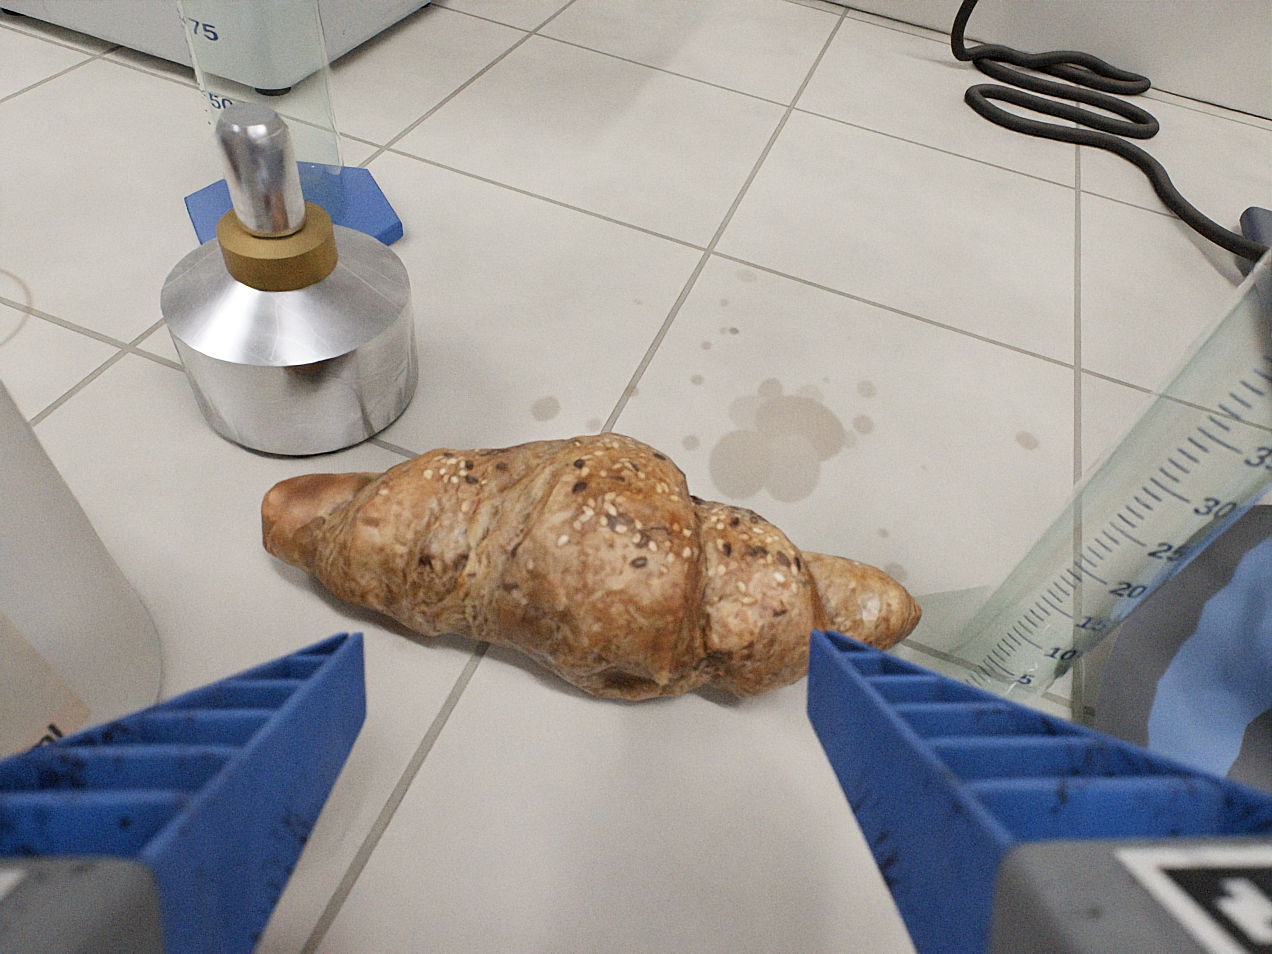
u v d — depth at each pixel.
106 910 0.068
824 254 0.344
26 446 0.137
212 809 0.084
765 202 0.365
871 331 0.313
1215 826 0.091
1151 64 0.500
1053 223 0.384
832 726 0.131
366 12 0.395
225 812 0.087
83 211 0.303
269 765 0.099
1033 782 0.090
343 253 0.231
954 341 0.315
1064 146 0.441
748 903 0.176
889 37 0.513
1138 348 0.327
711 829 0.185
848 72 0.470
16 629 0.135
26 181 0.310
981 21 0.515
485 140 0.371
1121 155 0.442
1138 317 0.341
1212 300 0.357
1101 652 0.229
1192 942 0.065
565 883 0.174
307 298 0.217
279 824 0.103
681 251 0.333
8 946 0.063
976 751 0.099
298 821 0.109
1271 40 0.472
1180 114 0.489
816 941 0.173
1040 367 0.311
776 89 0.444
